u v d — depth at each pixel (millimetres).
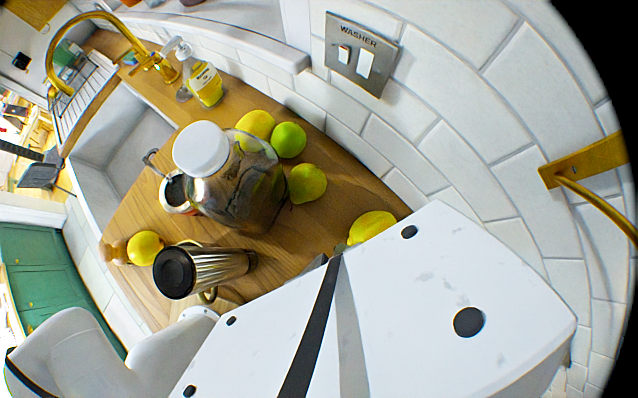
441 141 189
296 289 90
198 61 322
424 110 176
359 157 385
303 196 363
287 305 83
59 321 139
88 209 554
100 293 1543
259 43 242
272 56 241
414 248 58
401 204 385
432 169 242
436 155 214
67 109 578
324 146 412
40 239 1308
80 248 1616
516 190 130
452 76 112
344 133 353
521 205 133
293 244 411
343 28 143
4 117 1075
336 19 137
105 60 548
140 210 468
